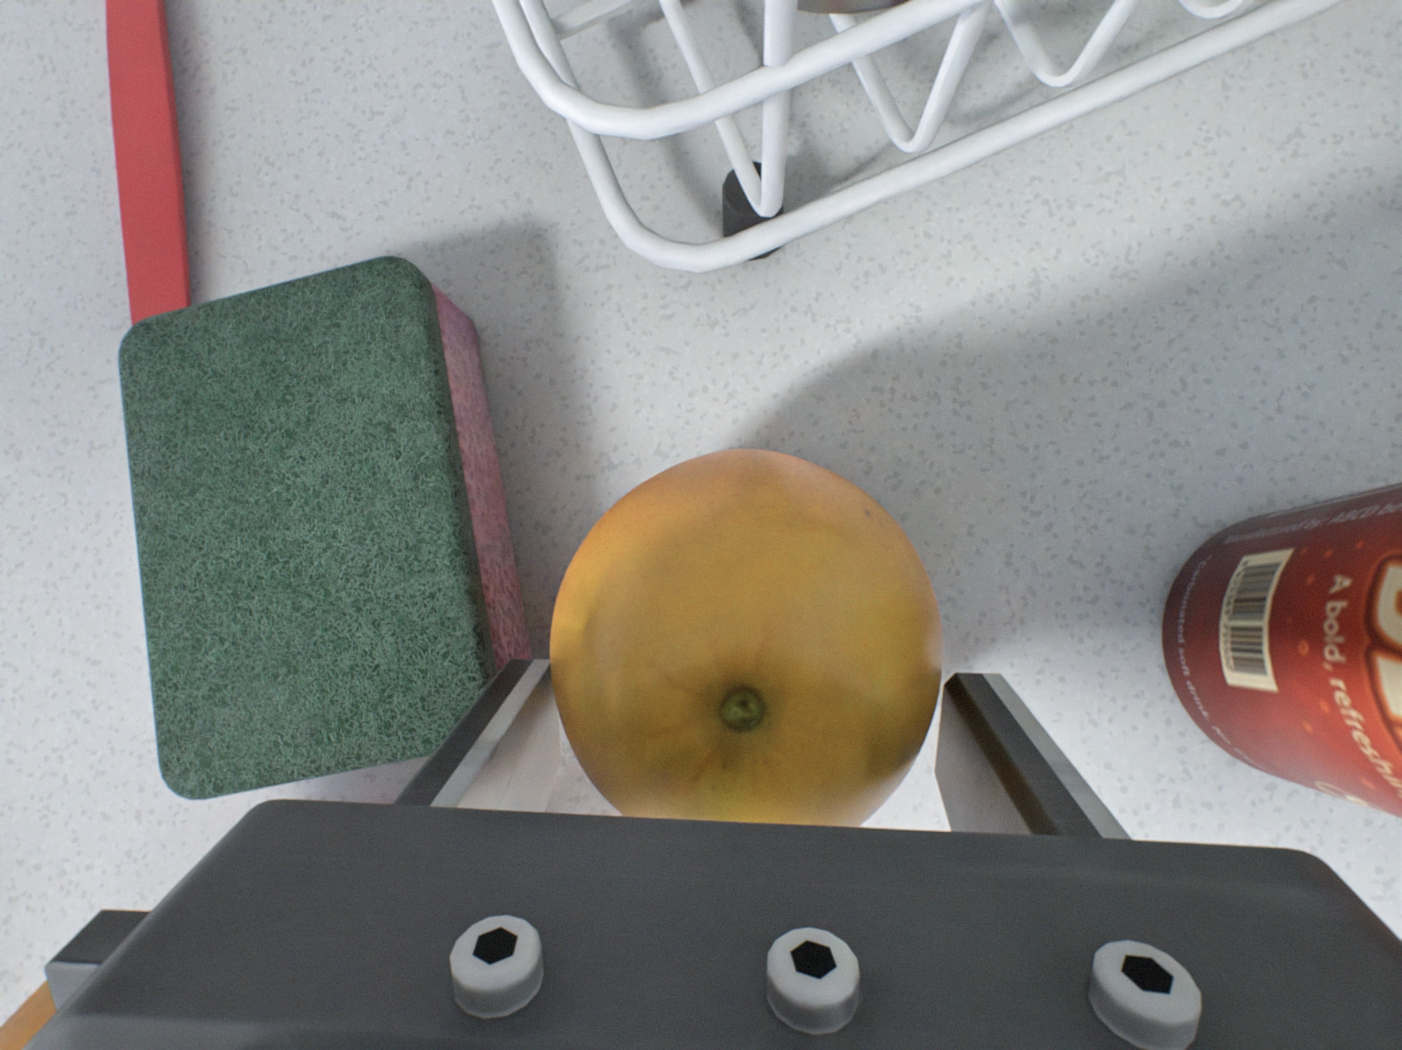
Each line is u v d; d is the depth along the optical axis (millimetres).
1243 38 151
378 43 200
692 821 70
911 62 183
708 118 107
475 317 187
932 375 173
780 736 103
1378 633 101
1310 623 114
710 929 58
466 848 67
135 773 182
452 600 146
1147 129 174
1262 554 133
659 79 189
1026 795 94
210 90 204
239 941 58
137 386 159
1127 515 164
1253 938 57
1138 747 158
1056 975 54
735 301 180
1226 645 135
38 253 203
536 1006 53
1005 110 179
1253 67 173
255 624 149
